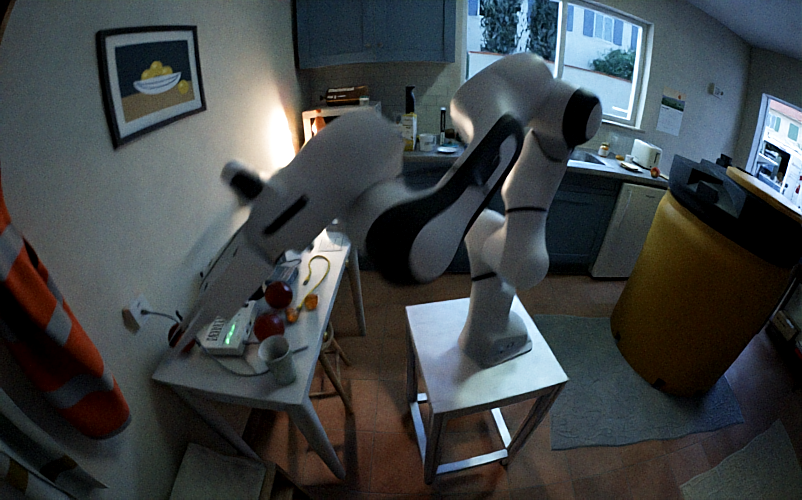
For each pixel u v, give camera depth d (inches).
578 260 85.84
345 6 54.95
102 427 15.92
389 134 12.30
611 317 74.82
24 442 7.88
